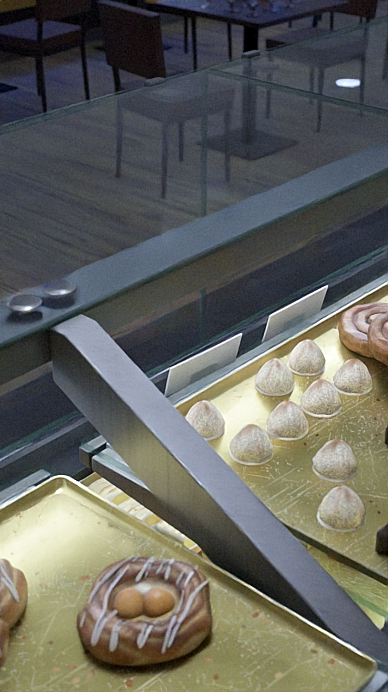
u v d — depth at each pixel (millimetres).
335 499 984
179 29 8152
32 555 957
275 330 1304
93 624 846
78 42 6176
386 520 1000
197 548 1497
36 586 921
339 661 845
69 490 1037
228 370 1269
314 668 838
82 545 969
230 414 1160
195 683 825
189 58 7378
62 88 6725
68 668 838
